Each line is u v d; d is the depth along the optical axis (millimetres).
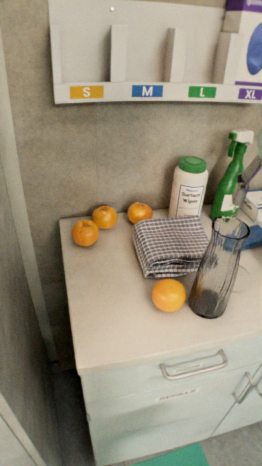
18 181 769
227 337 564
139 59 656
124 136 766
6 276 634
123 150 788
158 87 627
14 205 807
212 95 664
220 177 913
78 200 846
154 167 840
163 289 587
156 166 840
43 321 1118
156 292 591
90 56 629
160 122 765
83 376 538
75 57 623
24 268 944
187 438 993
